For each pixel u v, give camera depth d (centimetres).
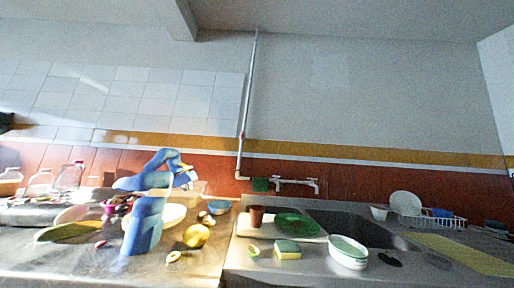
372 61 117.6
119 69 115.5
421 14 101.6
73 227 43.3
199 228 44.8
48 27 125.1
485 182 96.8
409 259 44.2
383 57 118.3
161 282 30.6
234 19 114.7
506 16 99.2
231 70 116.0
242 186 96.5
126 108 108.4
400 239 58.6
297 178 97.6
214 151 101.5
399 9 99.4
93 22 126.2
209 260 38.0
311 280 34.8
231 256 40.2
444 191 95.7
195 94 110.8
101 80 113.4
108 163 99.8
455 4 94.2
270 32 123.7
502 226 80.9
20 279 29.9
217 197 94.6
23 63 116.7
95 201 72.1
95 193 75.6
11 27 125.2
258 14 109.4
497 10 96.0
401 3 95.7
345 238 48.0
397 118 107.2
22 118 106.8
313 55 118.8
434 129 105.4
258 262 38.5
